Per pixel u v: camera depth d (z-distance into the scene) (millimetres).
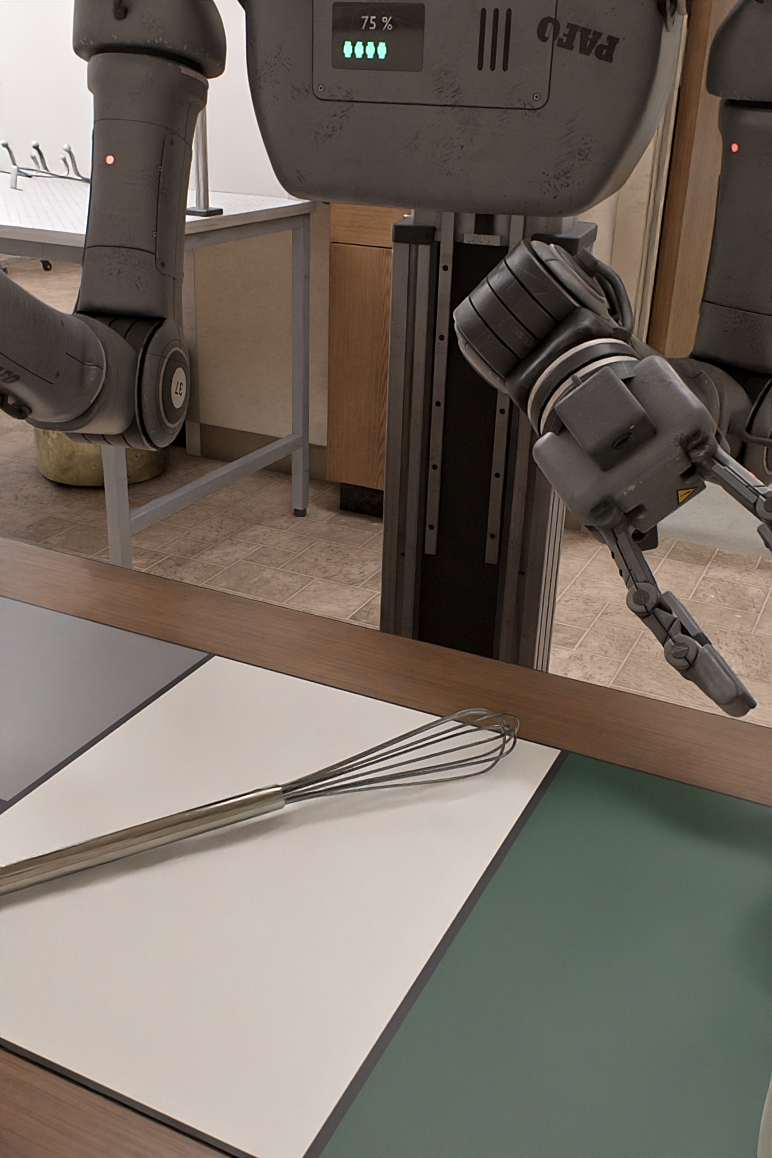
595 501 531
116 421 789
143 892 434
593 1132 342
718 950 415
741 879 452
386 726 549
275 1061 362
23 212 2217
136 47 796
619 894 442
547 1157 333
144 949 406
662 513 551
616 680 2147
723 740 549
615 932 422
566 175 746
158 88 799
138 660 601
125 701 562
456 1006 386
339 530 2796
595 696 584
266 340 3047
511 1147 336
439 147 755
